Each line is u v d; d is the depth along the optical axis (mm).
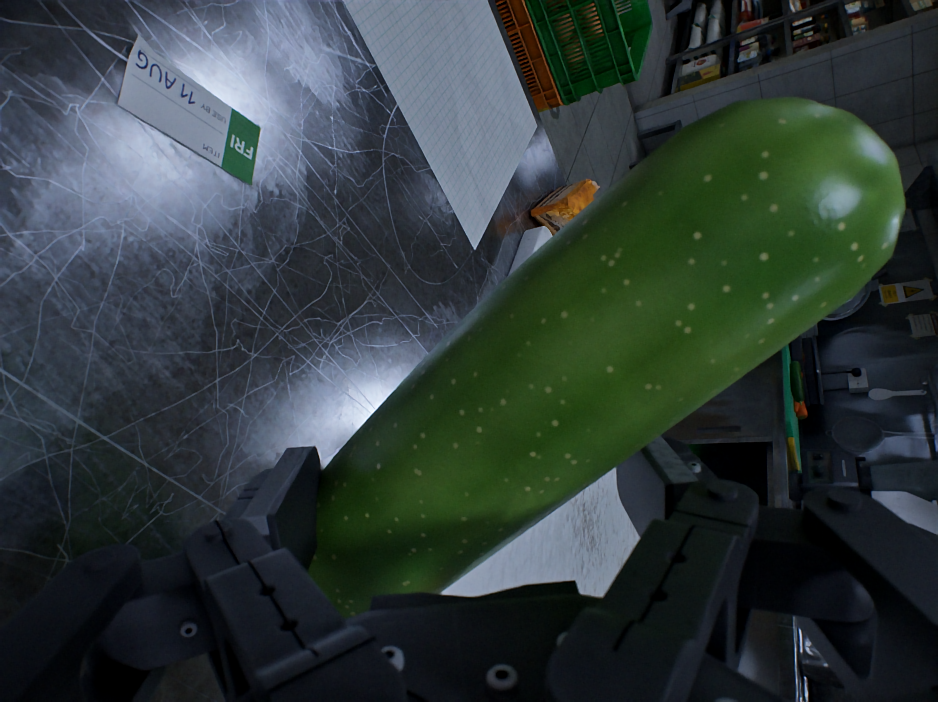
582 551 417
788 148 95
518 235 420
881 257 101
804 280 98
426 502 129
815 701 1768
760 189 96
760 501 2284
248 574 88
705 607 74
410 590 142
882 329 2963
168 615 104
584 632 68
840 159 95
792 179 95
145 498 179
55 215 166
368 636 70
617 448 119
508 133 423
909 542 91
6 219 156
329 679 64
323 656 67
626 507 149
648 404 111
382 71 304
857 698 93
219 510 199
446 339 136
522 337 115
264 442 218
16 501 151
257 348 220
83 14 179
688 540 88
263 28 239
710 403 2269
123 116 186
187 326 197
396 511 132
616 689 60
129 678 104
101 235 176
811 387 2661
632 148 4155
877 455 2526
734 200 97
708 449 2167
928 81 3631
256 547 104
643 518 134
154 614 103
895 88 3707
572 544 404
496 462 121
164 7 202
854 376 2799
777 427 2032
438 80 350
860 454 2561
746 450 2110
